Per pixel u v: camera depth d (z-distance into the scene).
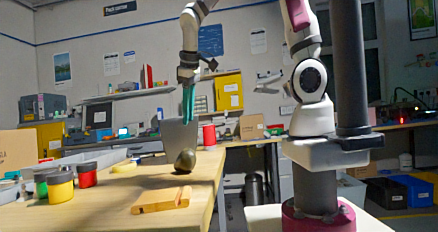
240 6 2.985
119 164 0.912
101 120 3.133
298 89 0.453
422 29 2.742
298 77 0.451
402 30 2.783
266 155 2.956
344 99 0.367
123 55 3.262
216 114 3.102
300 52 0.457
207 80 3.111
